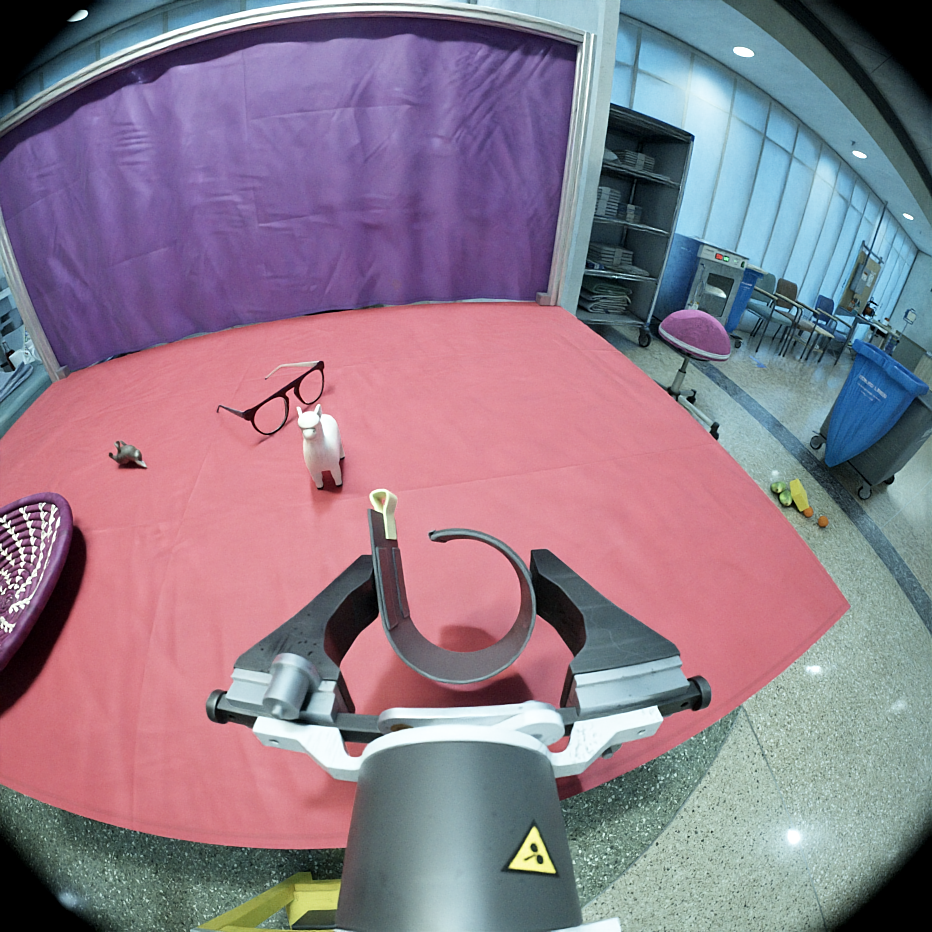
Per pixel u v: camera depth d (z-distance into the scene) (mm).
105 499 310
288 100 410
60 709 139
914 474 1693
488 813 52
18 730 106
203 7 726
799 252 2863
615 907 400
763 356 3014
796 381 2653
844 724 614
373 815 54
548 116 532
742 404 2115
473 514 336
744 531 326
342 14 299
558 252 732
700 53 1373
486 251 751
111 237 448
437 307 766
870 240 2701
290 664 92
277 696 82
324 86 413
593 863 499
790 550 305
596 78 657
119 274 507
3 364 1047
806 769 553
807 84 1053
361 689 214
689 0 795
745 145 1981
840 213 2438
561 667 232
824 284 3235
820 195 2292
